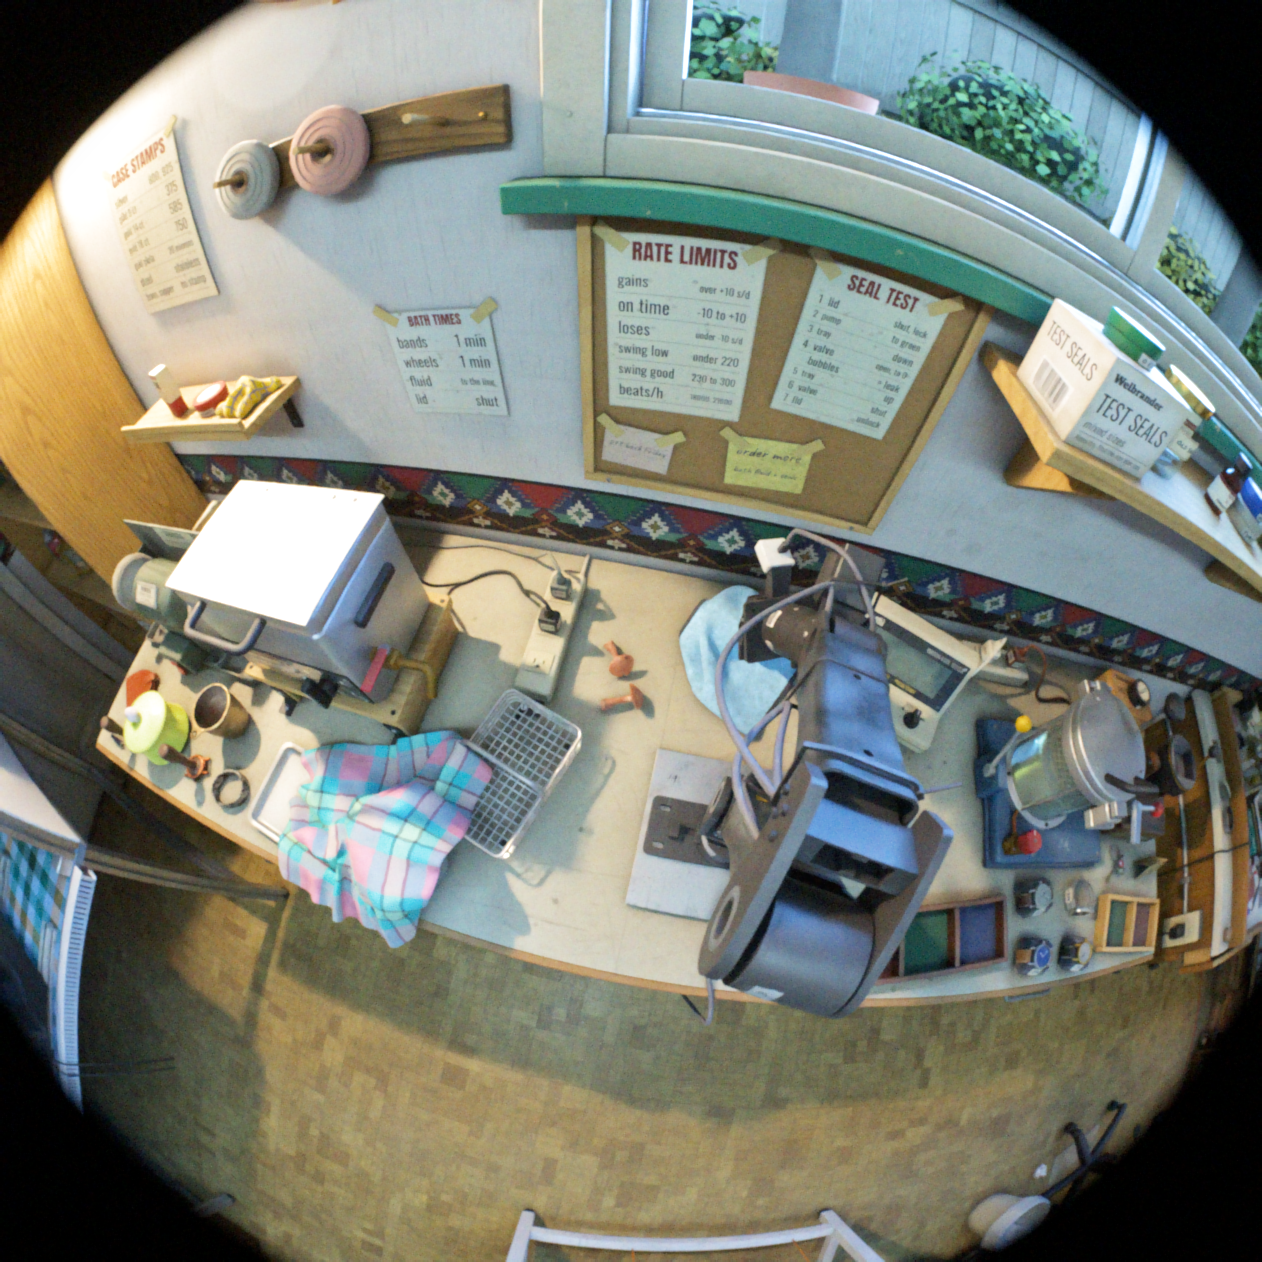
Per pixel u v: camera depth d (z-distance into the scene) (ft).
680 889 1.741
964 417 1.428
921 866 0.609
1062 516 1.603
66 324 1.187
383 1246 1.772
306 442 2.225
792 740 2.109
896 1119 2.851
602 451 1.936
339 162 0.919
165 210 0.986
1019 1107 2.571
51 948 1.140
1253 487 0.746
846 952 0.604
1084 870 1.694
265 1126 2.437
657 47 0.767
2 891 1.145
